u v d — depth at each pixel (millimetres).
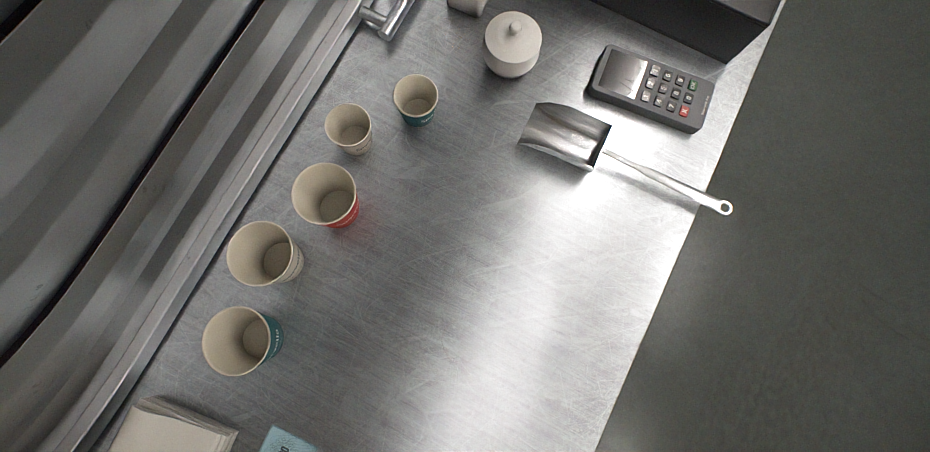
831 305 1653
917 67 1835
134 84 471
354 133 746
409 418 669
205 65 548
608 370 686
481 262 714
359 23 789
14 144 394
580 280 711
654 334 1624
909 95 1813
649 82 748
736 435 1563
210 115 579
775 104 1800
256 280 643
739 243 1692
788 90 1813
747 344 1622
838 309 1651
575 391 679
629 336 696
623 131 759
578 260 717
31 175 418
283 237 681
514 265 714
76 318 530
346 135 745
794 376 1604
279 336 654
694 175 746
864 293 1664
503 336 693
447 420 669
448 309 699
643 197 738
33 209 440
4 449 559
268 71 653
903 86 1820
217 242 693
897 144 1775
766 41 795
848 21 1873
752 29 698
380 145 748
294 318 693
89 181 470
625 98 744
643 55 786
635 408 1576
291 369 679
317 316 694
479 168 743
